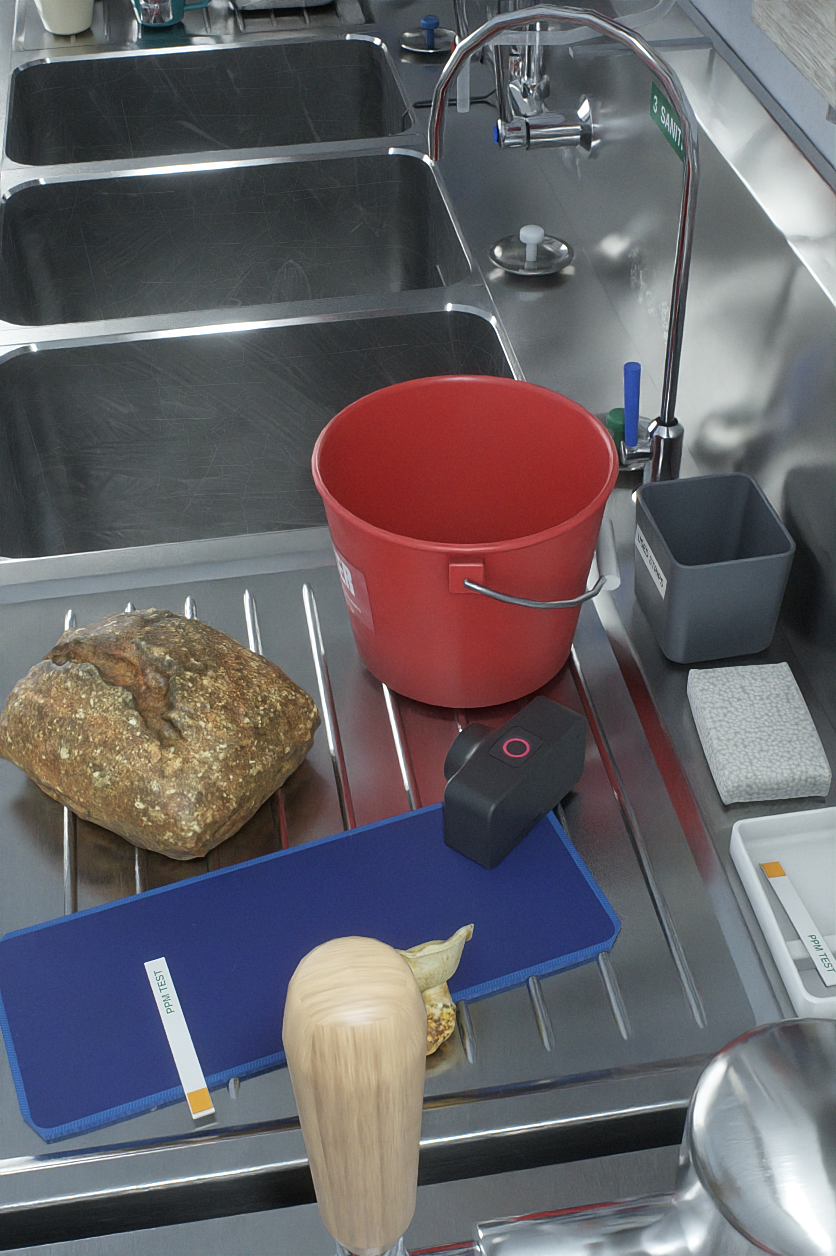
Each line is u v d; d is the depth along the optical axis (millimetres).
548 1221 429
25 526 1371
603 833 911
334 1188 366
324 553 1104
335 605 1069
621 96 1256
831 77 341
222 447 1415
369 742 970
